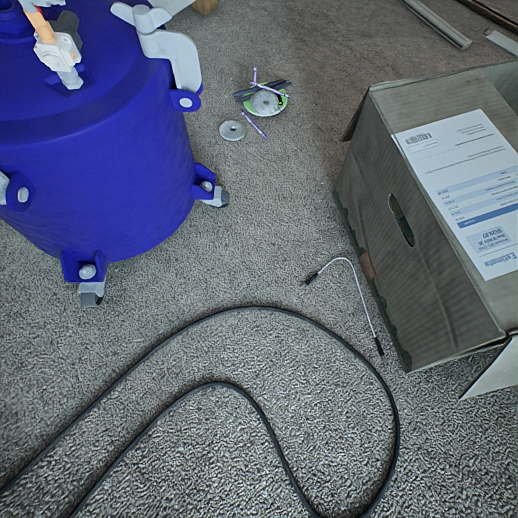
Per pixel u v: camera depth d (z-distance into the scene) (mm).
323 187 873
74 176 479
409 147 544
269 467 611
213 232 794
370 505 598
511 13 1257
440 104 588
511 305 440
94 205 538
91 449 609
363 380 679
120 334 685
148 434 619
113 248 649
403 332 659
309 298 741
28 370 653
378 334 720
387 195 609
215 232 795
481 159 537
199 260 762
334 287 757
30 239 638
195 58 504
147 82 471
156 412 633
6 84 435
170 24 1107
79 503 580
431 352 582
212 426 629
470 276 455
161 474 599
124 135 477
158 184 595
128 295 719
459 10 1250
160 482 595
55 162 450
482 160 537
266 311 723
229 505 589
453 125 566
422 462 632
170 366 666
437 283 524
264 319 715
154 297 720
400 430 649
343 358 694
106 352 670
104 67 466
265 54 1081
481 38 1188
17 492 591
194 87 545
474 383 502
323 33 1147
